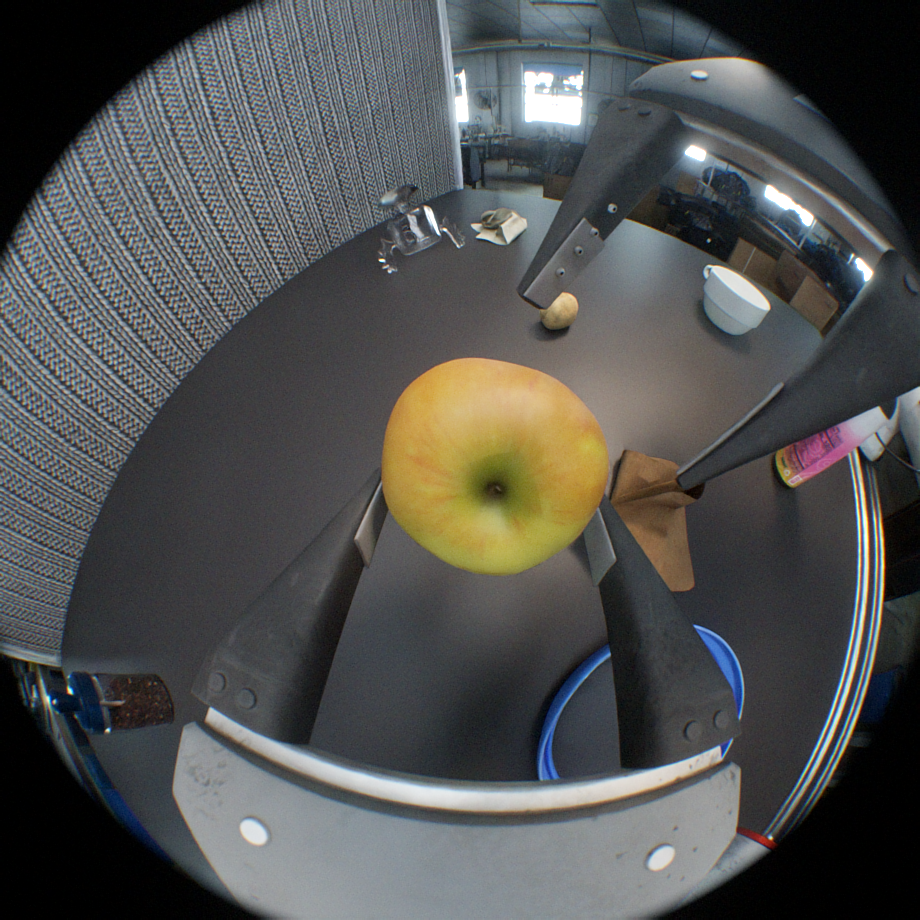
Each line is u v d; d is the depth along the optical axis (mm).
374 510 85
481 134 4544
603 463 67
